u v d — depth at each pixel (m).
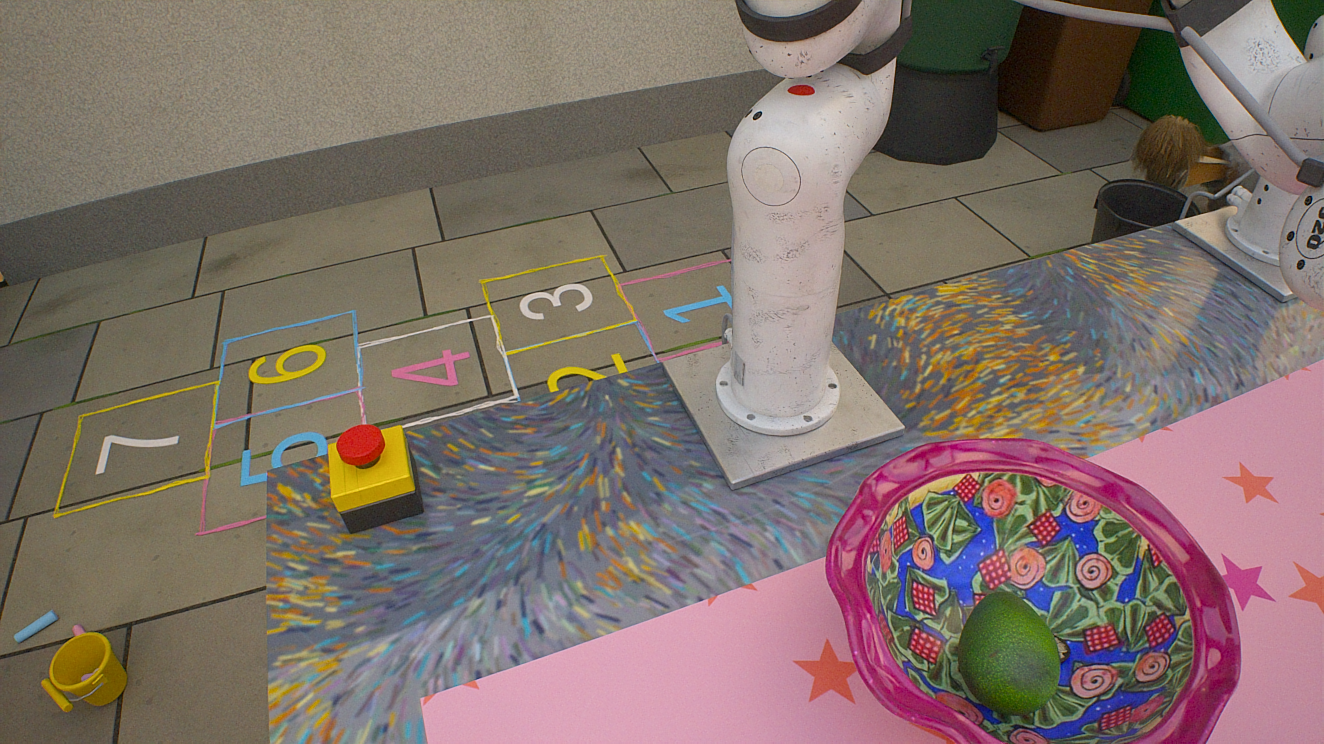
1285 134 0.353
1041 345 0.850
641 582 0.643
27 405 1.979
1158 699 0.466
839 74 0.610
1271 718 0.520
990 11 2.419
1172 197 2.099
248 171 2.523
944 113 2.678
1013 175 2.708
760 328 0.685
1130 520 0.547
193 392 1.994
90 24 2.089
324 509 0.712
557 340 2.096
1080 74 2.799
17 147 2.209
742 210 0.621
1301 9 2.452
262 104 2.419
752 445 0.736
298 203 2.653
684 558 0.659
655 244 2.445
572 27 2.612
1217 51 0.397
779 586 0.632
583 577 0.648
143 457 1.820
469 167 2.789
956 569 0.607
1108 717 0.494
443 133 2.678
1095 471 0.579
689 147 2.953
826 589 0.628
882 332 0.877
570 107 2.776
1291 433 0.730
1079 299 0.910
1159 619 0.514
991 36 2.491
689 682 0.573
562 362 2.030
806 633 0.599
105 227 2.456
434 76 2.558
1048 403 0.781
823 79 0.598
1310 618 0.577
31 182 2.288
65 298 2.367
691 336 2.092
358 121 2.563
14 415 1.950
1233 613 0.469
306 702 0.570
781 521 0.684
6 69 2.066
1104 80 2.861
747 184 0.595
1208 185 2.373
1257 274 0.918
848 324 0.890
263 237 2.581
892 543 0.578
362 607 0.633
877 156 2.843
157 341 2.170
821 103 0.572
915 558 0.597
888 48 0.609
